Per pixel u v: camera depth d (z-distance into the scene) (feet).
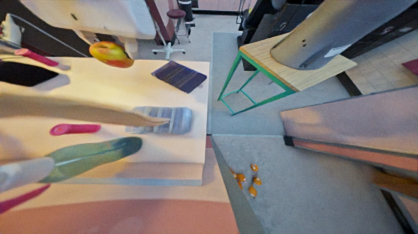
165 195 0.433
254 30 4.549
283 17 2.428
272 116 3.761
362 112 1.800
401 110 1.440
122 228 0.292
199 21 6.751
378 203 2.697
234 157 3.115
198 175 0.552
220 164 0.790
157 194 0.438
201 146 0.783
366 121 1.750
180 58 5.074
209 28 6.390
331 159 3.153
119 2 0.326
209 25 6.552
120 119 0.239
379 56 3.594
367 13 0.644
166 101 0.954
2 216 0.320
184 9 5.958
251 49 1.286
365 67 3.903
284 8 2.304
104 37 4.924
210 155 1.032
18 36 1.317
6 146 0.751
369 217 2.568
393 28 2.627
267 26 2.961
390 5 0.597
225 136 3.394
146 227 0.297
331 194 2.760
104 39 4.961
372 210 2.630
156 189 0.471
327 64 1.192
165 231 0.287
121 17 0.366
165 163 0.711
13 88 0.980
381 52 3.556
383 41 3.020
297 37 0.960
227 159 3.085
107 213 0.340
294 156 3.167
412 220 2.298
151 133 0.818
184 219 0.325
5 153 0.730
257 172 2.951
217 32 6.203
